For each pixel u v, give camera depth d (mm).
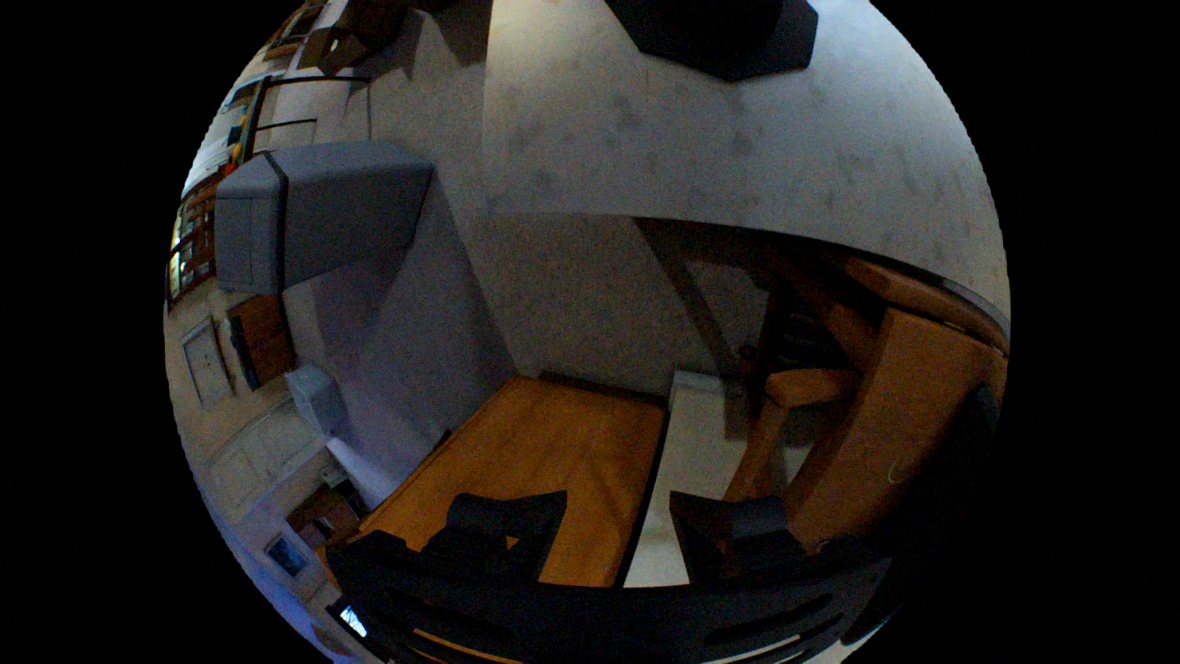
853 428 176
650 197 265
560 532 543
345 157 713
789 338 596
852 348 220
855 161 183
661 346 966
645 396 1023
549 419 873
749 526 74
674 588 56
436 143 971
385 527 473
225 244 396
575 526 559
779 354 619
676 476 599
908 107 120
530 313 1080
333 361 1825
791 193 220
